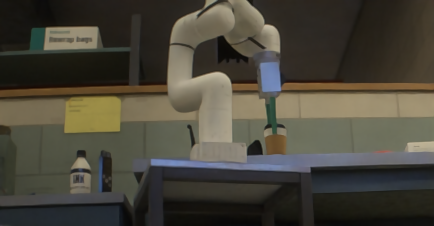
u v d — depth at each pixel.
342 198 2.297
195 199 1.728
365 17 6.137
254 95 2.748
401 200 2.403
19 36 5.263
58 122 2.531
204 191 1.667
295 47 6.904
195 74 7.228
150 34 6.280
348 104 2.831
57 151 2.501
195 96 1.697
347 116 2.815
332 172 1.974
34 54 2.763
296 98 2.785
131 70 2.843
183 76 1.753
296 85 2.788
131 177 2.545
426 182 2.032
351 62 6.838
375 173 2.003
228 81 1.708
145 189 1.513
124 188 2.528
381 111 2.856
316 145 2.751
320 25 6.522
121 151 2.562
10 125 2.481
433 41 4.229
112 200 1.866
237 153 1.620
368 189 1.985
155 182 1.433
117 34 6.189
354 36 6.653
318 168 1.949
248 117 2.717
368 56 6.061
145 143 2.592
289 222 2.561
